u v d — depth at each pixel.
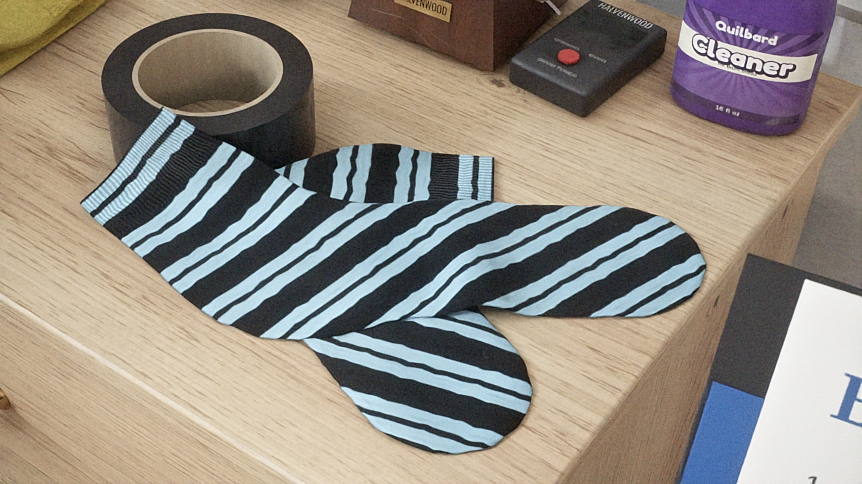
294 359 0.617
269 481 0.580
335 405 0.597
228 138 0.667
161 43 0.722
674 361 0.719
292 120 0.688
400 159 0.718
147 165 0.680
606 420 0.596
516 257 0.667
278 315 0.633
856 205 0.888
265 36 0.730
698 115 0.761
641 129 0.756
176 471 0.664
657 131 0.755
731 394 0.388
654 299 0.650
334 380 0.608
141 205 0.684
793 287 0.376
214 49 0.740
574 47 0.780
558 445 0.583
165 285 0.650
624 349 0.627
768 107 0.736
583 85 0.752
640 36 0.790
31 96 0.762
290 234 0.670
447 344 0.621
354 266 0.656
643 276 0.662
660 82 0.790
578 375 0.614
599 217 0.694
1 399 0.746
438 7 0.781
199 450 0.634
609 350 0.627
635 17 0.806
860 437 0.376
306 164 0.695
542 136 0.748
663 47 0.804
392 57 0.802
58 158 0.721
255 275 0.652
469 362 0.615
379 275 0.652
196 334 0.627
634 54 0.778
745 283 0.381
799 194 0.822
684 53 0.745
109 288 0.648
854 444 0.378
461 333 0.626
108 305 0.639
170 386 0.602
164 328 0.629
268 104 0.684
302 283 0.647
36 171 0.712
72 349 0.625
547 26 0.832
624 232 0.686
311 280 0.649
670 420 0.781
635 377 0.615
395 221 0.680
